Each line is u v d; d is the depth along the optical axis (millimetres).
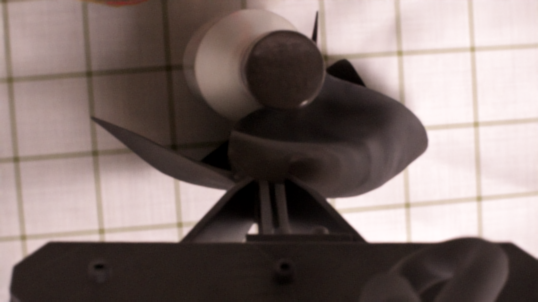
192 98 431
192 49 388
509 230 457
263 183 294
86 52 423
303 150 314
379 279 130
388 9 439
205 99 367
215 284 226
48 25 419
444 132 448
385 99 412
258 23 357
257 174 297
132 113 428
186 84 430
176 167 398
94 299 222
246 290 225
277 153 305
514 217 456
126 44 425
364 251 234
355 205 445
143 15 425
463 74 447
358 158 345
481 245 160
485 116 450
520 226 457
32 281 225
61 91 423
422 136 421
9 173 422
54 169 425
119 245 232
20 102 420
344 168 330
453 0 443
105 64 424
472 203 453
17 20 417
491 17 446
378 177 366
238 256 232
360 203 445
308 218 296
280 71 307
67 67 422
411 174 448
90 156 427
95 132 426
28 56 419
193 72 374
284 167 296
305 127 378
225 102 360
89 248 231
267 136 358
